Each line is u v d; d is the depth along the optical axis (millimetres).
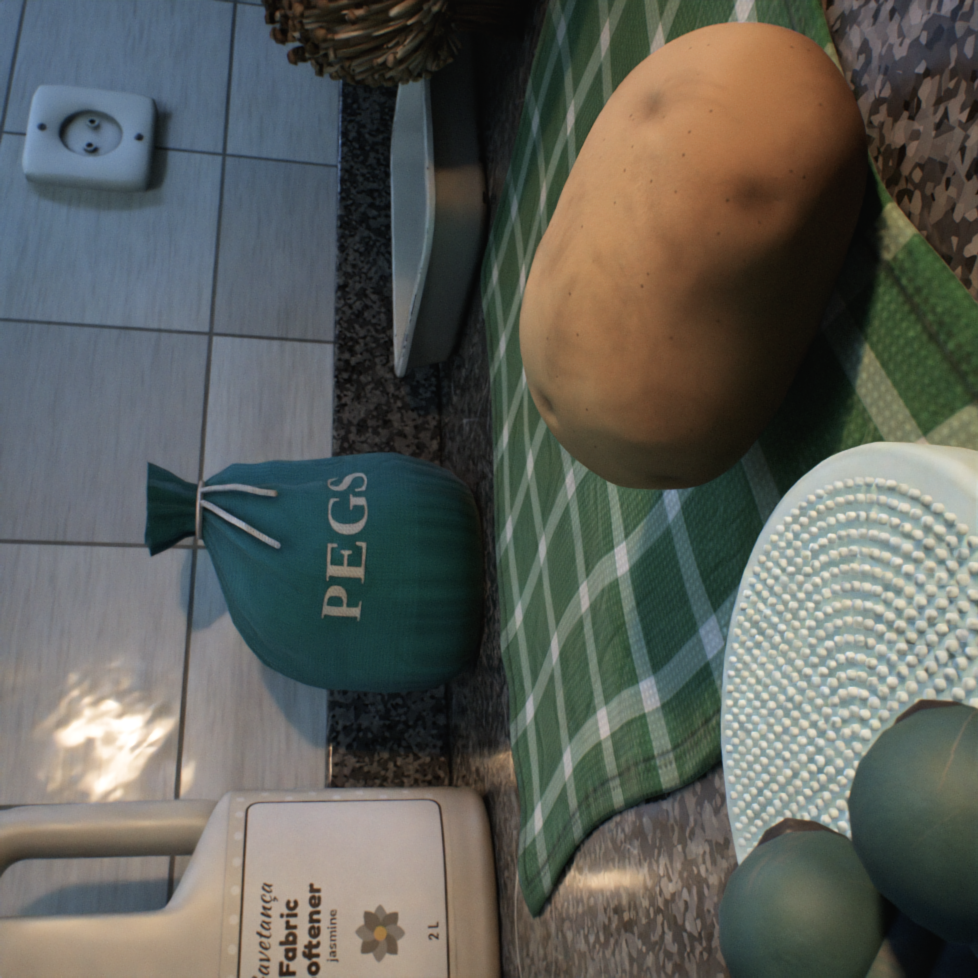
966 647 115
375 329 722
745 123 171
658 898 288
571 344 200
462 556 532
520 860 420
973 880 62
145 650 622
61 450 661
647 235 181
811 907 76
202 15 826
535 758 418
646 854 298
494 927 468
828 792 140
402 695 624
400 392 706
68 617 621
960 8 174
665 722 284
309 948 448
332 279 752
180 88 793
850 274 201
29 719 594
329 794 495
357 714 615
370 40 493
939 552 119
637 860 305
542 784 405
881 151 195
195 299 723
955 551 117
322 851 469
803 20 222
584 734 357
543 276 204
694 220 174
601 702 341
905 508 125
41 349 686
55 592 625
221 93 799
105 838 479
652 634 298
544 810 400
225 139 783
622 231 186
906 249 183
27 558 630
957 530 116
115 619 626
